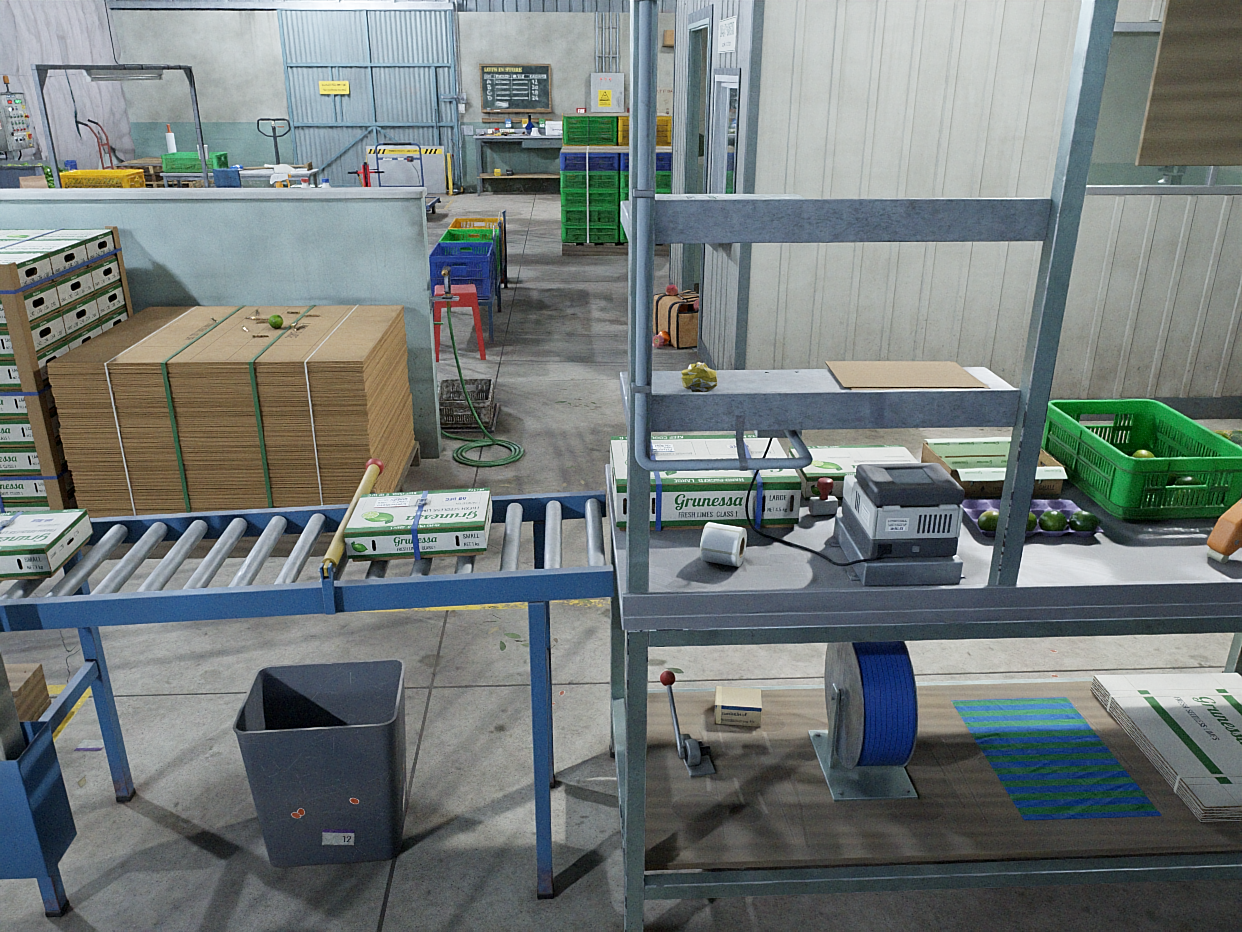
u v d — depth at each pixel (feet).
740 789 7.690
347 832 7.786
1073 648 10.902
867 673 7.272
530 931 7.310
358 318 14.120
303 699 8.222
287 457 12.482
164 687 10.185
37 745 6.623
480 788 8.763
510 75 49.313
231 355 12.285
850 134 15.923
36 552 6.716
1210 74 5.179
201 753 9.204
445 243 24.101
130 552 7.147
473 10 48.589
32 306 12.066
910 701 7.214
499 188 51.389
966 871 6.985
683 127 24.246
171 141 44.199
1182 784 7.560
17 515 7.234
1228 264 17.029
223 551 7.164
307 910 7.489
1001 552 6.047
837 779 7.761
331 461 12.540
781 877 6.930
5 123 35.797
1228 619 6.259
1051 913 7.474
